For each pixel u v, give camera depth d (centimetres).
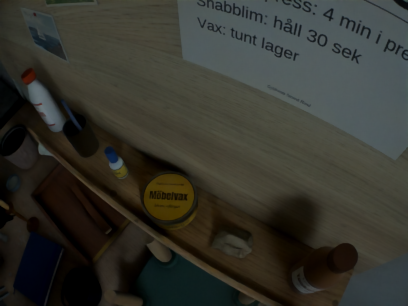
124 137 50.7
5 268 61.7
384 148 17.9
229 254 39.8
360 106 16.9
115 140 53.2
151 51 26.1
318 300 34.9
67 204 74.4
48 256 63.9
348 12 12.4
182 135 36.3
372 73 14.4
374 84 14.8
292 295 35.8
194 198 41.5
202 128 32.0
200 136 33.7
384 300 45.6
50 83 55.5
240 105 25.0
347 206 26.6
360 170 21.6
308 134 22.6
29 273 60.3
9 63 71.5
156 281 60.6
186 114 31.7
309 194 29.4
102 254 66.4
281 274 37.9
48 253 64.4
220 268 39.0
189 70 25.3
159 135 40.5
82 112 55.7
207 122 30.4
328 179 25.4
